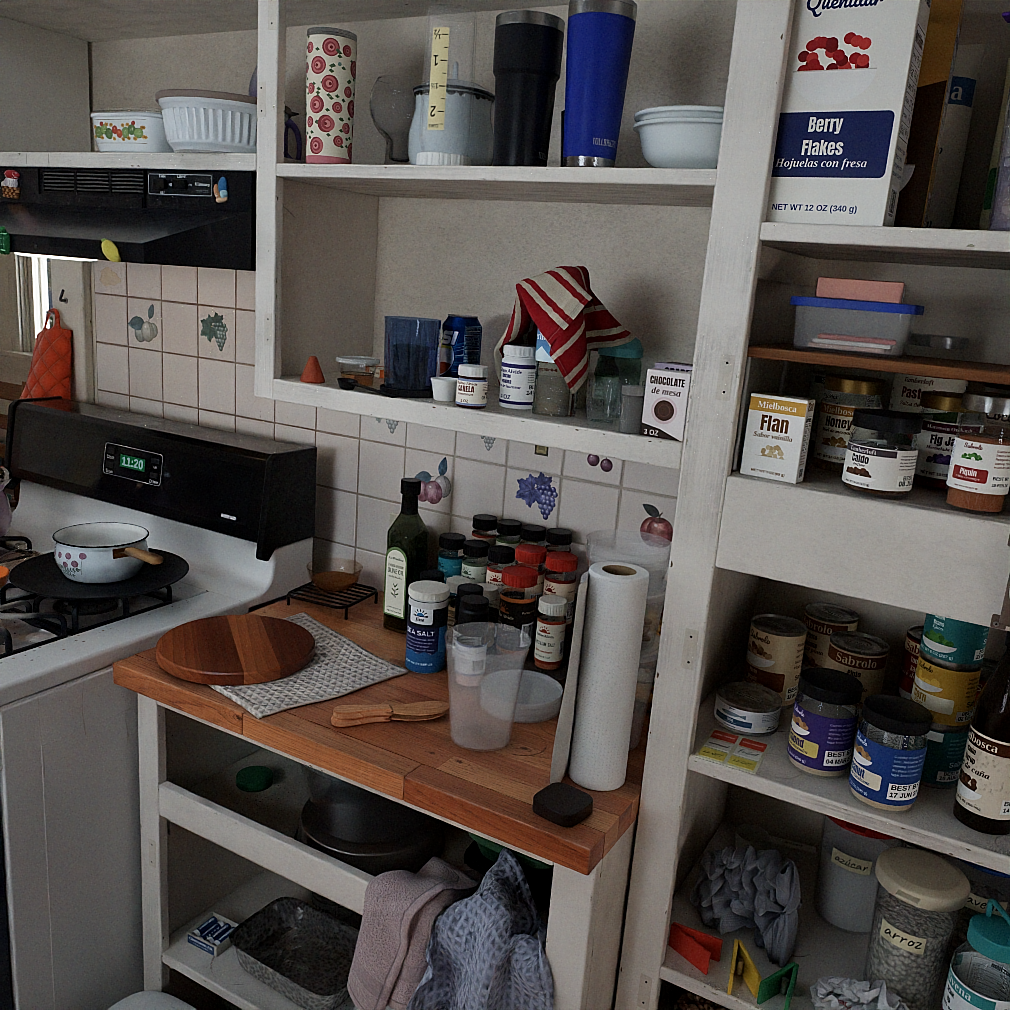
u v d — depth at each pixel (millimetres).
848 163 942
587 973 1130
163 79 1876
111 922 1527
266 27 1374
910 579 960
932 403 1034
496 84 1227
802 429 1009
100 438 1877
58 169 1648
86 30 1851
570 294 1238
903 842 1347
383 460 1764
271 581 1715
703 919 1275
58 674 1352
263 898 1702
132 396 2088
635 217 1439
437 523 1727
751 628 1280
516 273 1558
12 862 1343
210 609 1608
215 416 1966
